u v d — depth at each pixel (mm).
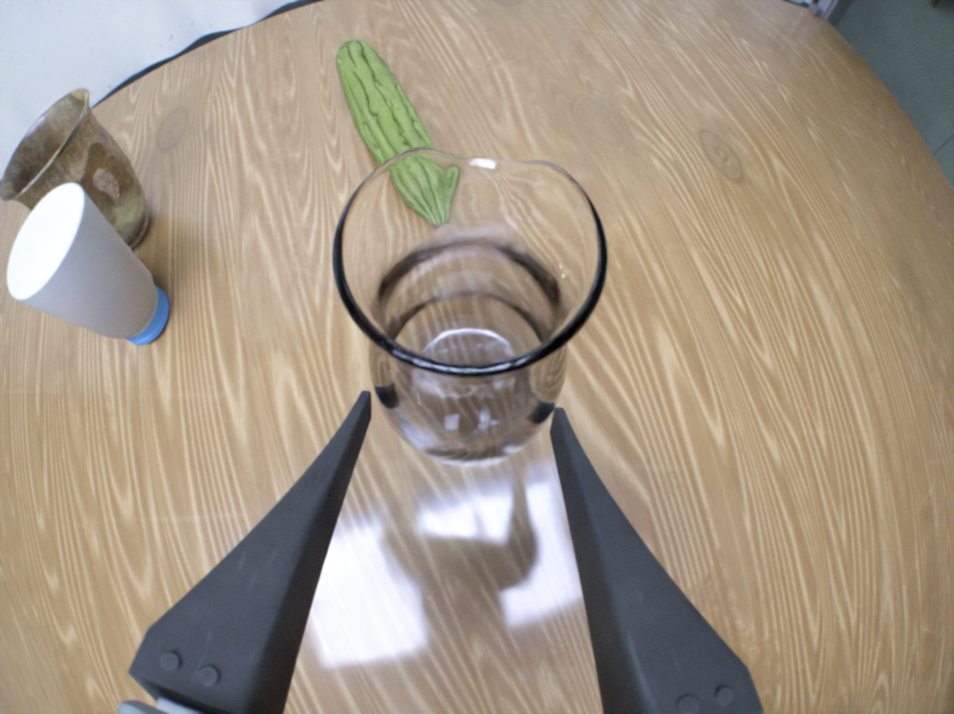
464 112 276
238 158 265
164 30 271
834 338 244
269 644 70
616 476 221
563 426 161
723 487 220
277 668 71
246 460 217
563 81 288
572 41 303
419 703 188
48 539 194
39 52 185
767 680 188
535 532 213
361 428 158
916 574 200
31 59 185
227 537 207
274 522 100
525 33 303
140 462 213
